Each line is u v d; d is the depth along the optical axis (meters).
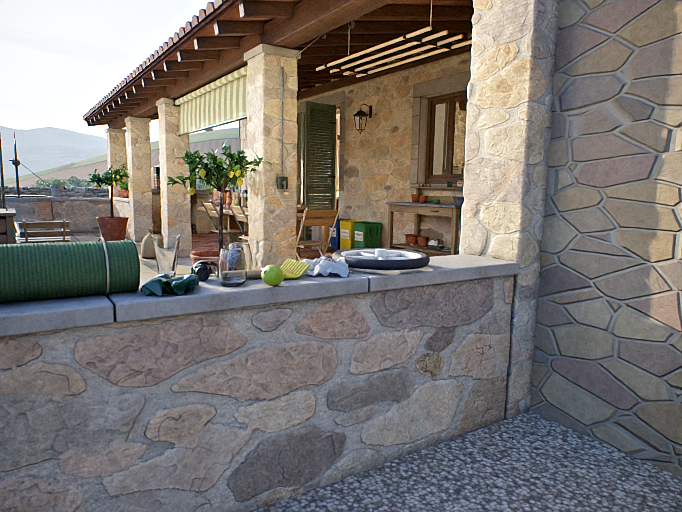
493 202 2.342
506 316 2.241
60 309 1.245
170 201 7.226
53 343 1.266
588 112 2.098
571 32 2.138
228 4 3.828
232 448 1.570
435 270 1.948
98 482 1.368
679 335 1.860
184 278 1.474
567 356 2.249
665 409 1.916
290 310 1.629
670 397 1.899
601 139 2.059
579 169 2.147
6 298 1.269
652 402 1.955
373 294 1.814
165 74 6.067
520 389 2.369
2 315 1.179
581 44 2.104
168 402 1.450
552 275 2.287
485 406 2.242
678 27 1.799
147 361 1.394
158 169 10.715
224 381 1.525
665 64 1.842
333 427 1.795
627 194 1.986
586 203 2.130
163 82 6.586
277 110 4.426
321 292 1.661
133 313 1.340
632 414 2.022
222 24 4.181
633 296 1.991
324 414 1.766
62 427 1.296
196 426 1.496
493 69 2.296
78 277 1.334
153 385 1.417
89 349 1.307
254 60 4.433
